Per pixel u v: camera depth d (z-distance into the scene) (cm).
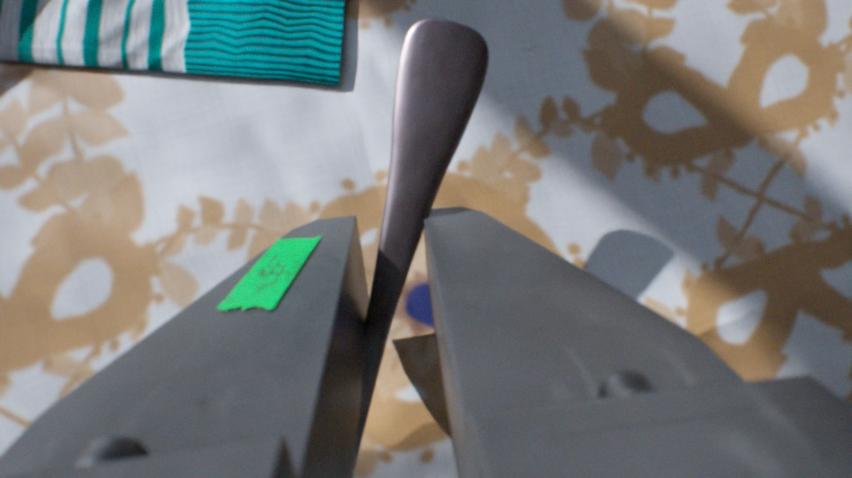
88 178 11.8
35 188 11.7
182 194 11.9
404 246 9.8
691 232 12.7
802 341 12.7
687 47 13.0
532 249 8.1
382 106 12.3
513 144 12.6
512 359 5.3
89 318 11.6
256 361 5.5
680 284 12.6
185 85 12.1
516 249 8.1
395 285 9.8
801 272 12.8
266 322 6.3
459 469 5.8
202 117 12.0
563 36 12.8
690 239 12.7
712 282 12.7
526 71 12.7
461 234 8.9
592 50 12.9
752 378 12.6
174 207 11.9
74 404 5.0
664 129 12.9
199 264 11.8
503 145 12.5
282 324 6.2
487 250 8.1
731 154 13.0
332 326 6.1
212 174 12.0
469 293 6.7
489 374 5.0
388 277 9.8
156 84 12.0
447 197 12.3
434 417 11.7
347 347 7.2
